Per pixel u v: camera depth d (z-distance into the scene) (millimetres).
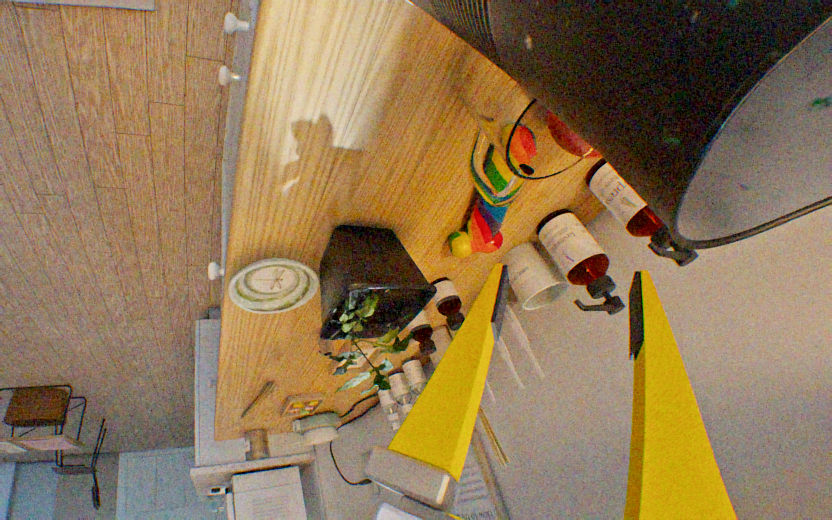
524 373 519
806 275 228
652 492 77
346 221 329
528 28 73
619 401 378
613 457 377
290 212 304
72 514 3533
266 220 306
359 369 658
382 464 115
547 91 82
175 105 944
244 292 369
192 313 1849
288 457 1464
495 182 291
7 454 3541
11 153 912
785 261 239
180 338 2044
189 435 3995
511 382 542
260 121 228
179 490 4105
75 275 1412
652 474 80
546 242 386
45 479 3941
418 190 314
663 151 52
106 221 1222
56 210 1125
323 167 272
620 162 68
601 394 401
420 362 735
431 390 128
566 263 359
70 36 722
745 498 255
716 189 83
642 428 90
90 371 2169
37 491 3824
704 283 298
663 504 74
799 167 74
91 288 1505
